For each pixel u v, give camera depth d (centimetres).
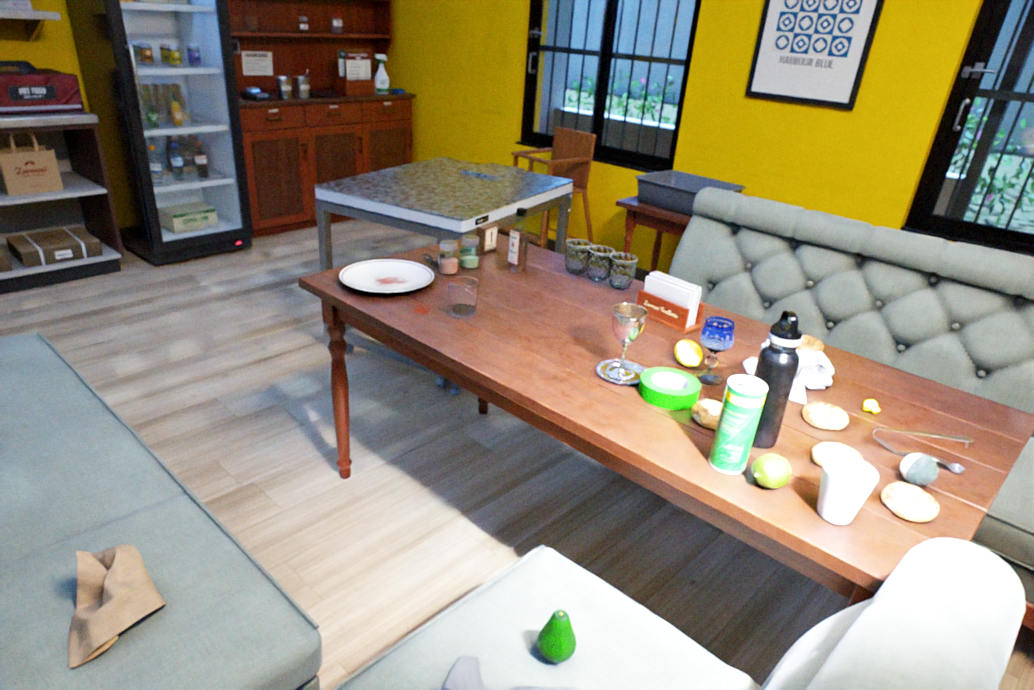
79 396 200.6
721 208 267.4
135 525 152.1
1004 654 79.0
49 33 374.8
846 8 300.3
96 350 309.1
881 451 135.7
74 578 136.5
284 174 455.6
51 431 182.3
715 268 268.7
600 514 226.6
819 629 106.8
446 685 117.6
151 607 127.3
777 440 137.4
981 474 130.4
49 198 353.7
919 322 224.5
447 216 256.1
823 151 326.5
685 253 277.0
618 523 223.0
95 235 410.7
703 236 273.5
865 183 318.0
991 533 174.8
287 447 250.8
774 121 338.1
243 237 432.4
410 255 225.6
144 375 291.5
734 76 345.0
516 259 213.4
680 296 180.8
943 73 285.0
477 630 130.8
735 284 263.6
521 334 175.6
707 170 370.4
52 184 360.3
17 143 380.4
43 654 120.7
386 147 504.7
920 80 291.2
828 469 116.6
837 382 161.2
